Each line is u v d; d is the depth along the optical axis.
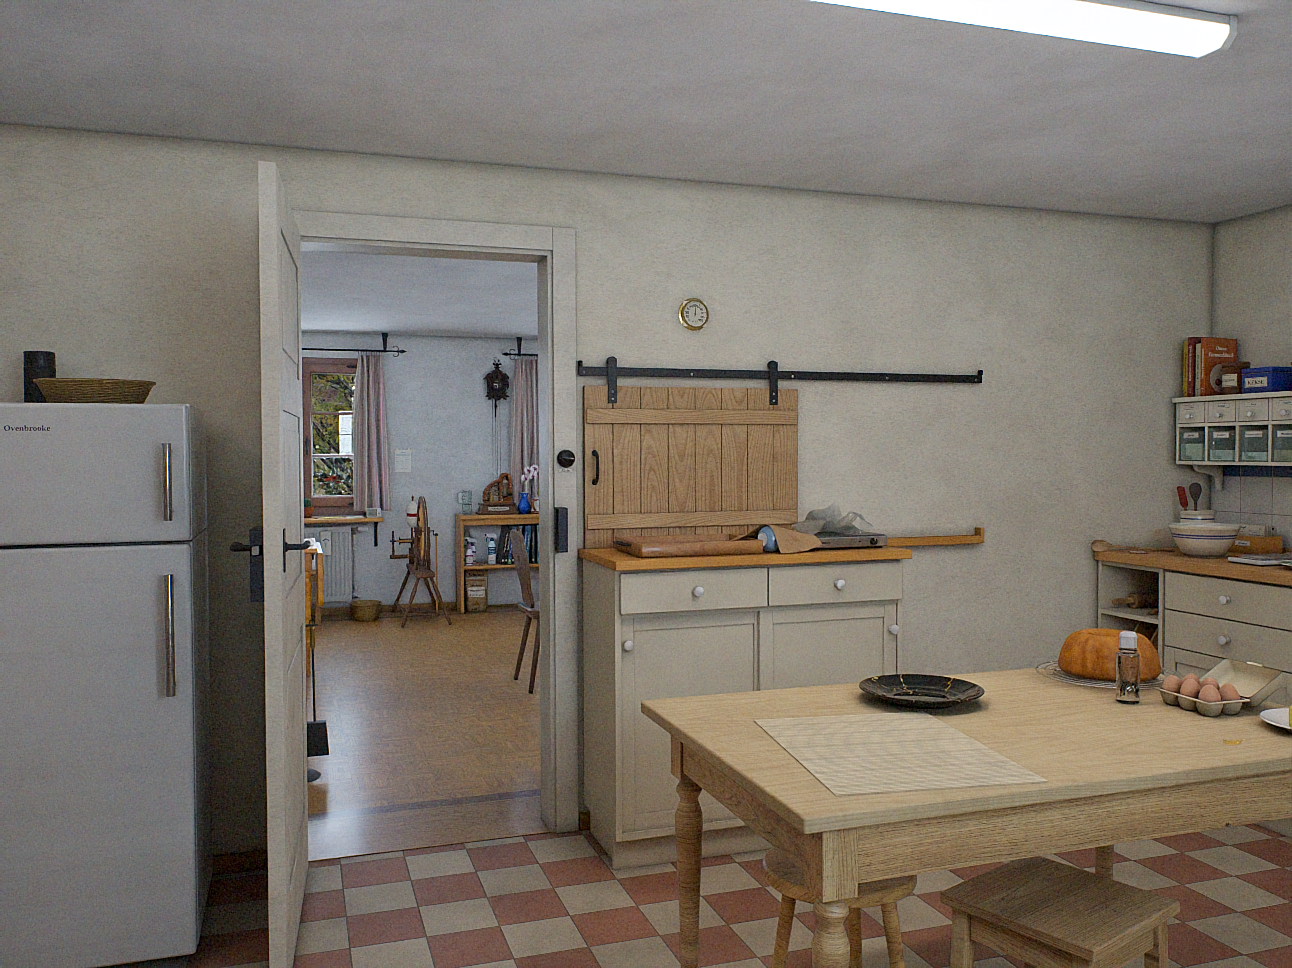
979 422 4.157
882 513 4.029
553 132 3.170
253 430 3.306
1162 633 4.032
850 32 2.419
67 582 2.574
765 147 3.336
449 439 8.804
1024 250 4.204
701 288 3.771
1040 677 2.577
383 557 8.657
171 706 2.656
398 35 2.426
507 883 3.222
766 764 1.873
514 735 4.898
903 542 4.014
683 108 2.952
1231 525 4.102
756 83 2.753
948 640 4.137
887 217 4.004
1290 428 4.036
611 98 2.866
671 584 3.305
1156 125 3.125
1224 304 4.457
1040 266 4.231
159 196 3.204
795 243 3.884
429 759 4.522
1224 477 4.459
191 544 2.722
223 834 3.307
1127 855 3.424
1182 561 3.908
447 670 6.357
